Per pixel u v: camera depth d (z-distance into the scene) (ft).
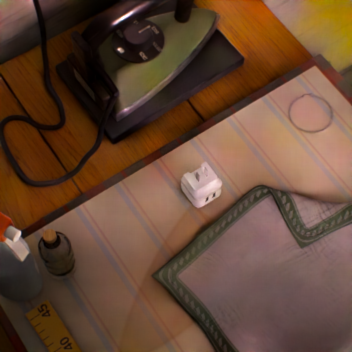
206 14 3.524
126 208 3.257
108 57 3.334
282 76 3.566
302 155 3.370
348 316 3.023
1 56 3.698
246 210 3.243
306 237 3.185
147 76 3.346
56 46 3.676
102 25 3.083
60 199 3.312
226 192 3.290
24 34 3.673
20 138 3.448
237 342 2.977
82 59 3.165
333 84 3.544
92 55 3.159
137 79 3.323
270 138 3.409
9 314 3.050
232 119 3.453
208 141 3.402
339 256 3.153
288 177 3.321
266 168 3.341
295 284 3.093
